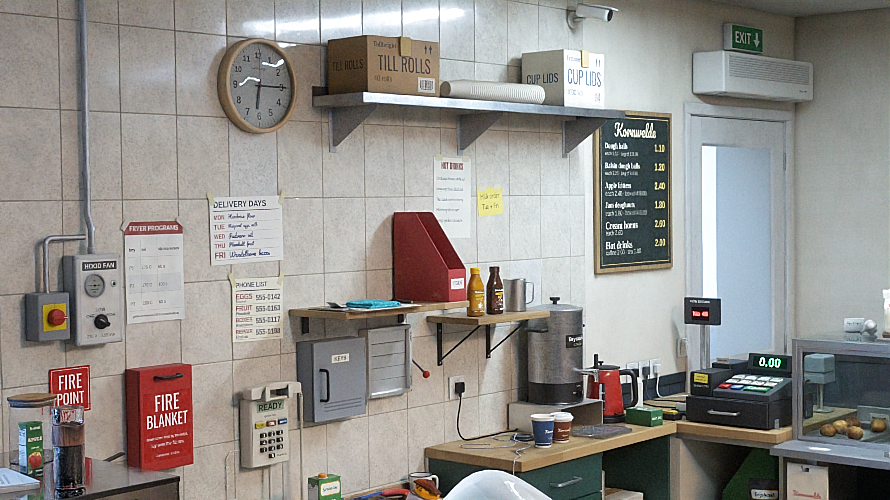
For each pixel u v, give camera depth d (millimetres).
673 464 5447
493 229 5217
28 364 3709
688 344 6281
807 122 7033
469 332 5117
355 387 4543
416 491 4544
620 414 5361
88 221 3809
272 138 4363
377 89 4414
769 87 6510
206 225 4166
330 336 4570
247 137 4285
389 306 4396
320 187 4526
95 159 3862
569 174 5588
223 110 4210
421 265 4696
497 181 5231
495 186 5219
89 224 3807
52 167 3758
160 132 4031
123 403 3945
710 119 6435
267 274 4355
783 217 7001
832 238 6964
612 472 5577
